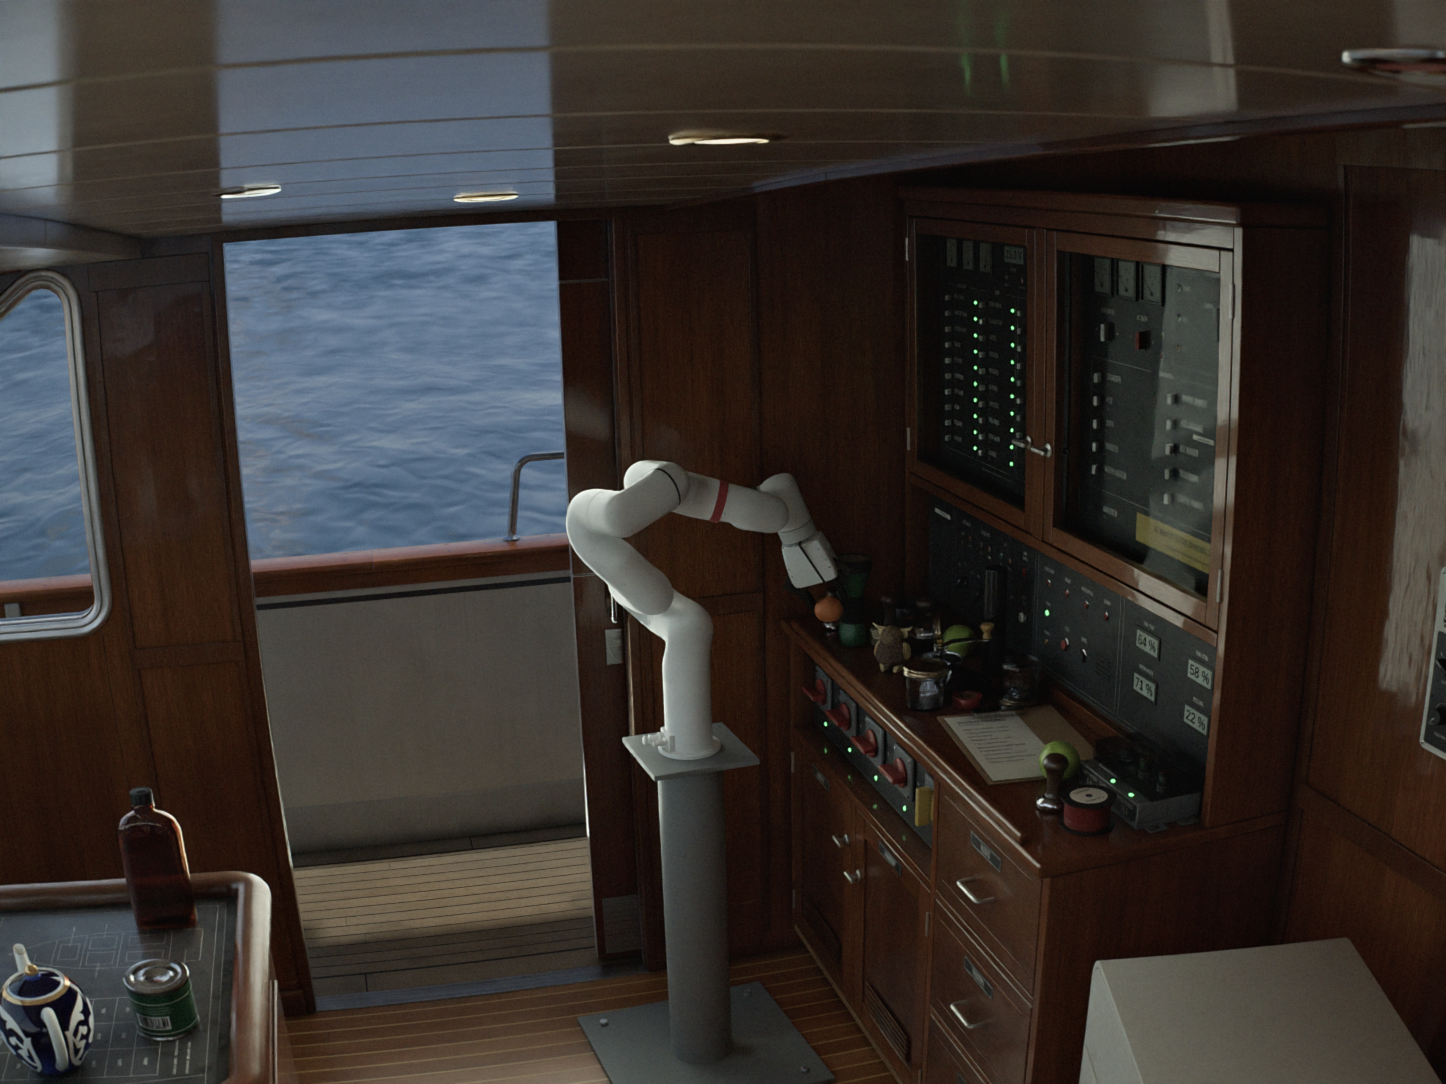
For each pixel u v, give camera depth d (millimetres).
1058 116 1092
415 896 3856
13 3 389
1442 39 567
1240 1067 1583
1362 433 1994
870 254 3230
